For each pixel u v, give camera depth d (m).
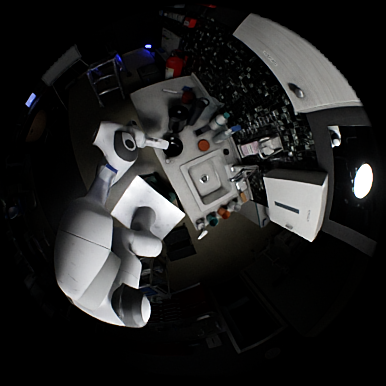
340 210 0.157
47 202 0.963
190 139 0.680
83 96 0.802
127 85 1.040
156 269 1.384
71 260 0.063
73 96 0.680
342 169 0.123
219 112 0.639
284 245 1.891
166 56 0.485
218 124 0.585
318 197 0.208
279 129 0.342
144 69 0.724
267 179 0.446
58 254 0.054
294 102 0.138
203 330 1.078
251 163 0.669
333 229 0.197
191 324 1.303
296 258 1.664
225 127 0.682
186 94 0.547
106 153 0.228
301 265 1.402
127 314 0.081
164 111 0.600
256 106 0.372
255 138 0.516
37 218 0.806
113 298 0.093
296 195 0.310
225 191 0.852
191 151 0.698
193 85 0.586
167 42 0.310
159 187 1.321
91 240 0.103
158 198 0.741
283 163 0.421
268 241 2.236
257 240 2.251
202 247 1.910
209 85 0.524
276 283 1.456
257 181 0.698
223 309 2.743
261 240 2.297
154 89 0.538
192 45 0.267
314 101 0.081
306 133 0.227
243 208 1.454
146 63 0.953
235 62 0.245
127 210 0.706
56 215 1.095
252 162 0.655
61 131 0.837
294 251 1.663
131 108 1.191
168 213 0.776
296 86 0.095
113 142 0.224
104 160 0.242
